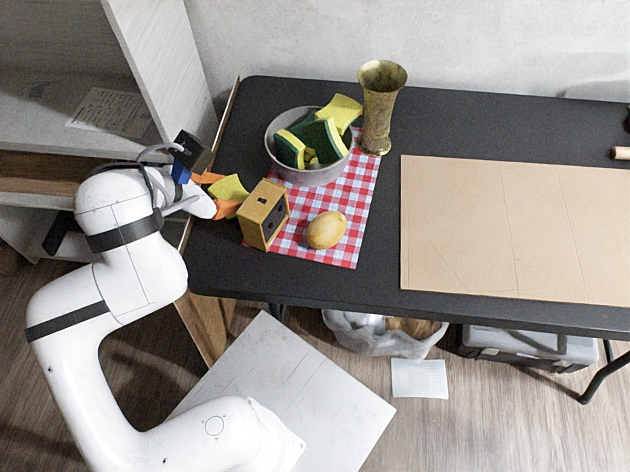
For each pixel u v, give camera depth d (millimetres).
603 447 1342
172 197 728
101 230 454
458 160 981
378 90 920
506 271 835
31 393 1444
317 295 818
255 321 838
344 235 885
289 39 1085
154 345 1526
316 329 1550
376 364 1484
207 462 470
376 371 1472
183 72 1023
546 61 1051
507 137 1023
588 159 986
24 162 1380
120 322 482
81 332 461
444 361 1479
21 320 1578
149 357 1504
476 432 1369
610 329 778
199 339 1120
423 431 1373
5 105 1133
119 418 484
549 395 1425
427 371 1469
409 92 1107
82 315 454
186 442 470
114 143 1058
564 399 1418
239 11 1037
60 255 1619
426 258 852
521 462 1324
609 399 1416
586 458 1327
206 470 472
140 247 466
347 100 927
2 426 1390
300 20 1038
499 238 874
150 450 467
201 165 738
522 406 1408
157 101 912
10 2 1034
